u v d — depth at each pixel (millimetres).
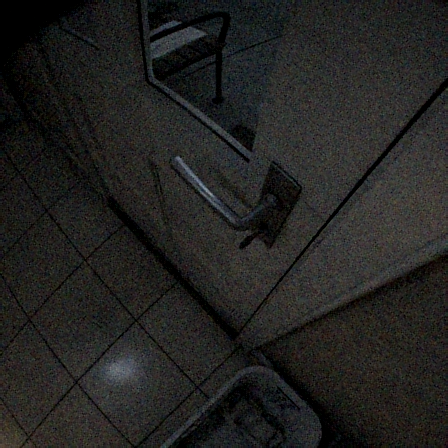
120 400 1306
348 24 135
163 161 551
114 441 1287
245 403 1287
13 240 1267
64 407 1263
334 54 164
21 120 1296
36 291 1276
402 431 660
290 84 216
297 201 354
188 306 1378
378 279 299
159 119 423
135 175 766
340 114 210
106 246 1341
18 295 1259
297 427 1287
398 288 328
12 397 1222
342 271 352
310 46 169
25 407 1230
